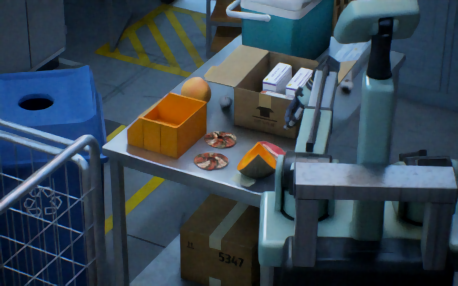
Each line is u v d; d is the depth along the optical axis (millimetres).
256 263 4407
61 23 6370
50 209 4518
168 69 6529
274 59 4433
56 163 2585
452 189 3032
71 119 4408
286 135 4186
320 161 3306
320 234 3308
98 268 2899
